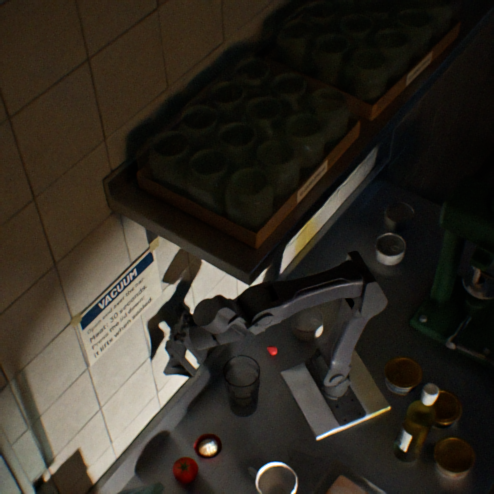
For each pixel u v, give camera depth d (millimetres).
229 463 1930
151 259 1573
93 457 1750
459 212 1852
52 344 1426
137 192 1361
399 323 2174
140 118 1344
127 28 1216
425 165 2881
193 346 1685
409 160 2692
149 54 1288
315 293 1658
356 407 1992
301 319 2143
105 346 1576
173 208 1336
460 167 3317
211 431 1984
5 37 1029
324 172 1369
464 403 2017
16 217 1198
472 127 3189
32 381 1425
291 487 1864
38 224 1247
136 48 1254
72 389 1551
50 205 1251
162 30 1288
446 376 2068
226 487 1892
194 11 1336
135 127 1343
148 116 1360
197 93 1452
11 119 1101
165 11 1273
